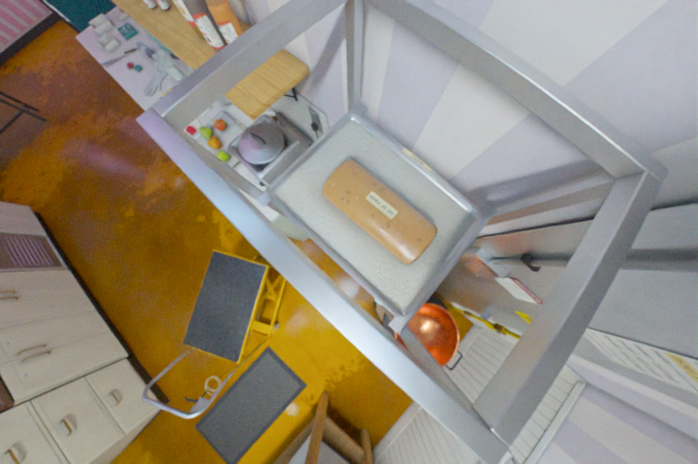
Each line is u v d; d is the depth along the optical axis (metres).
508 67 0.183
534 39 0.185
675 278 0.237
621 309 0.349
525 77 0.179
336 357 1.611
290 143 0.777
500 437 0.125
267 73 0.493
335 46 0.384
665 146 0.171
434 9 0.193
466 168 0.402
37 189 1.873
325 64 0.451
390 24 0.276
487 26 0.203
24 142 1.981
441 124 0.360
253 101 0.477
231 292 1.089
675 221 0.196
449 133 0.364
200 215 1.821
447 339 1.040
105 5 1.804
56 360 1.145
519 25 0.184
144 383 1.462
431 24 0.199
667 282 0.249
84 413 1.077
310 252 1.764
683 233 0.198
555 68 0.190
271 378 1.567
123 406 1.246
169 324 1.645
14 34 2.120
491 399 0.141
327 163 0.399
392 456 1.308
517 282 0.569
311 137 0.931
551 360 0.133
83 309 1.491
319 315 1.671
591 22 0.150
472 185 0.428
